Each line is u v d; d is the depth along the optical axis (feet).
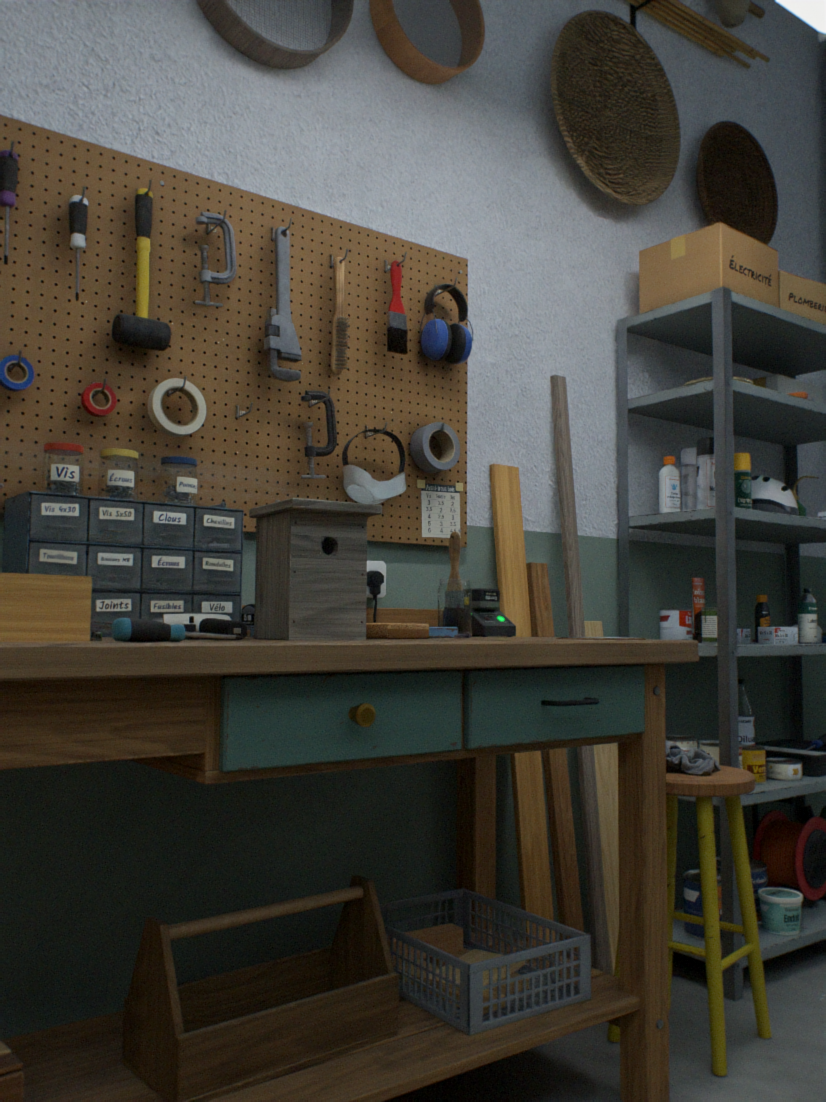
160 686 4.304
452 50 8.215
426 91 8.013
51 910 5.835
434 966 5.841
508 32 8.639
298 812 6.902
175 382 6.229
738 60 10.687
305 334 7.062
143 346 6.130
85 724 4.093
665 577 9.551
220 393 6.618
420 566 7.696
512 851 8.121
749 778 6.992
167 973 4.810
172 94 6.618
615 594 9.088
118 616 6.060
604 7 9.470
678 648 6.228
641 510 9.386
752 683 10.340
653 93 9.664
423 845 7.560
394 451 7.496
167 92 6.596
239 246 6.771
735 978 7.873
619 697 6.059
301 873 6.889
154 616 6.203
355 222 7.497
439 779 7.693
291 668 4.492
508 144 8.560
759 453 10.661
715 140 10.357
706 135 10.011
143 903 6.181
